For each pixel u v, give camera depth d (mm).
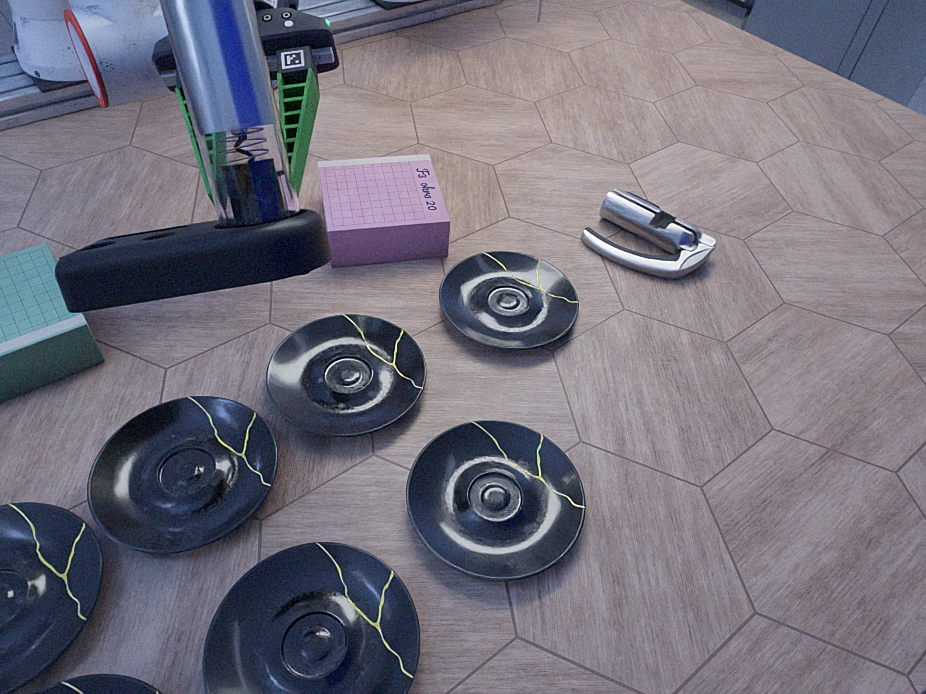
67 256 413
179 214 809
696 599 536
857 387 696
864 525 590
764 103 1088
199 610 505
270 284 740
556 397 662
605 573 545
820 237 861
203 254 411
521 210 858
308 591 513
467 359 687
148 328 686
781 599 541
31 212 793
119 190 831
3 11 3106
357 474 591
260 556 536
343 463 597
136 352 665
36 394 624
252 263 415
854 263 831
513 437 611
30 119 911
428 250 774
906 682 504
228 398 635
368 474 591
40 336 601
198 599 511
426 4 1184
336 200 760
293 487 578
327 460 598
